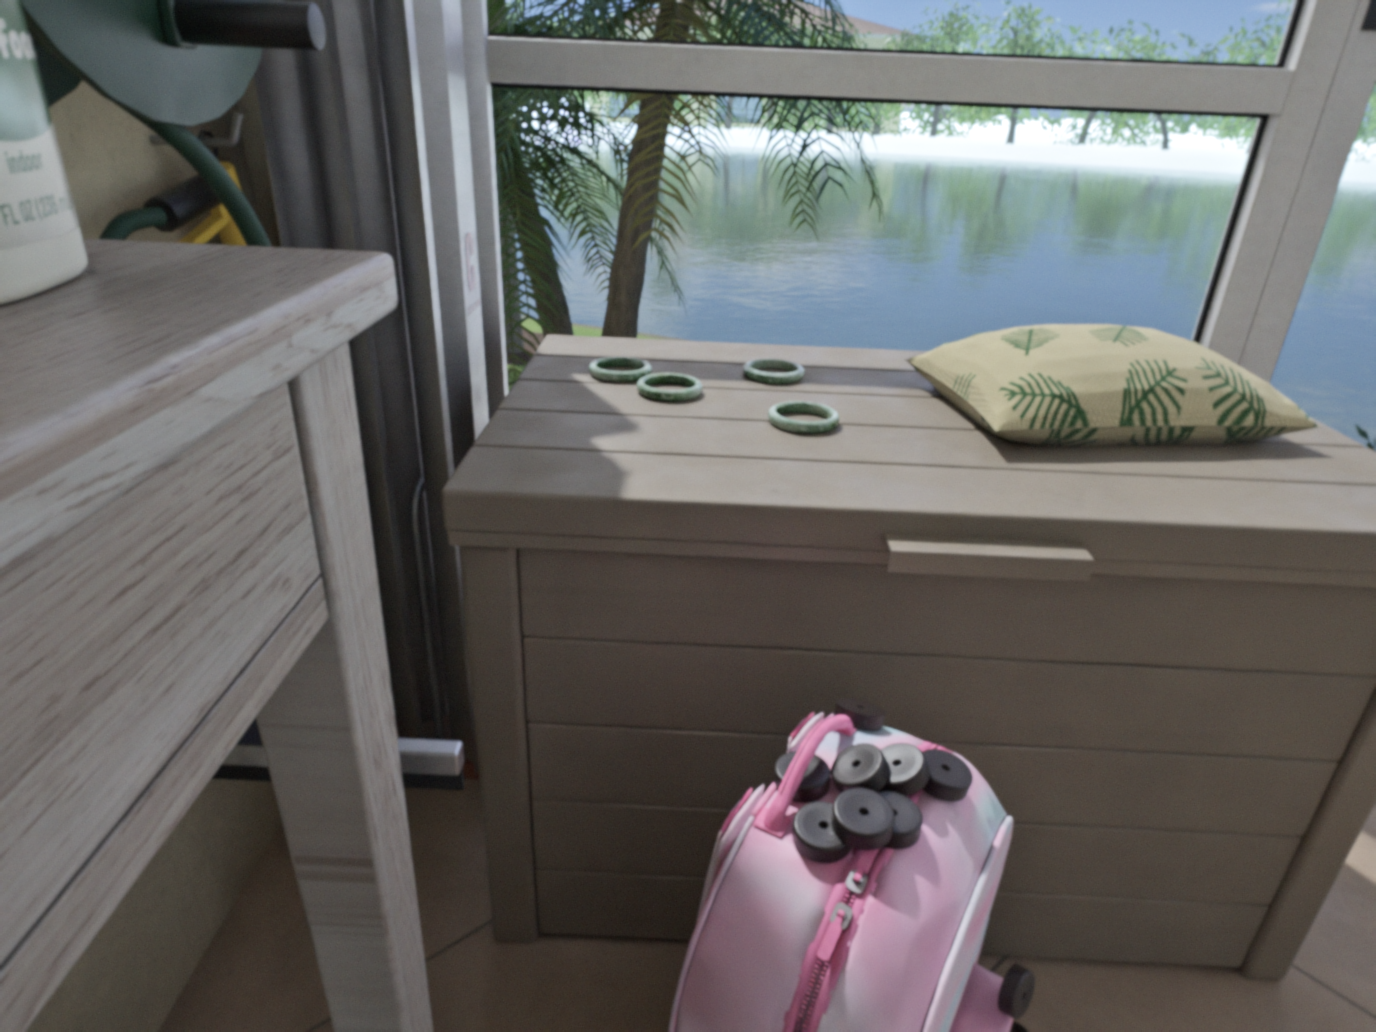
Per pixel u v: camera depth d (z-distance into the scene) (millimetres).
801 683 800
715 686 804
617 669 798
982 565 685
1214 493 756
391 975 421
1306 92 1077
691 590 759
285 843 1076
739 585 755
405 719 1155
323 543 313
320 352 264
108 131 731
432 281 867
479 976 925
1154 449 849
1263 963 941
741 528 710
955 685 796
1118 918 925
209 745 246
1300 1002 935
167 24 529
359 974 421
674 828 885
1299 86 1074
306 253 311
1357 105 1099
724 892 531
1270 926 917
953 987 525
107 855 204
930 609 761
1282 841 870
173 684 226
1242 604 750
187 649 232
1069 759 831
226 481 247
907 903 511
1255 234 1152
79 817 193
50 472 155
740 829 568
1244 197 1155
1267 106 1085
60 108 676
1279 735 812
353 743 355
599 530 714
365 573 351
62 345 197
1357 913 1042
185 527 228
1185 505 730
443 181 927
